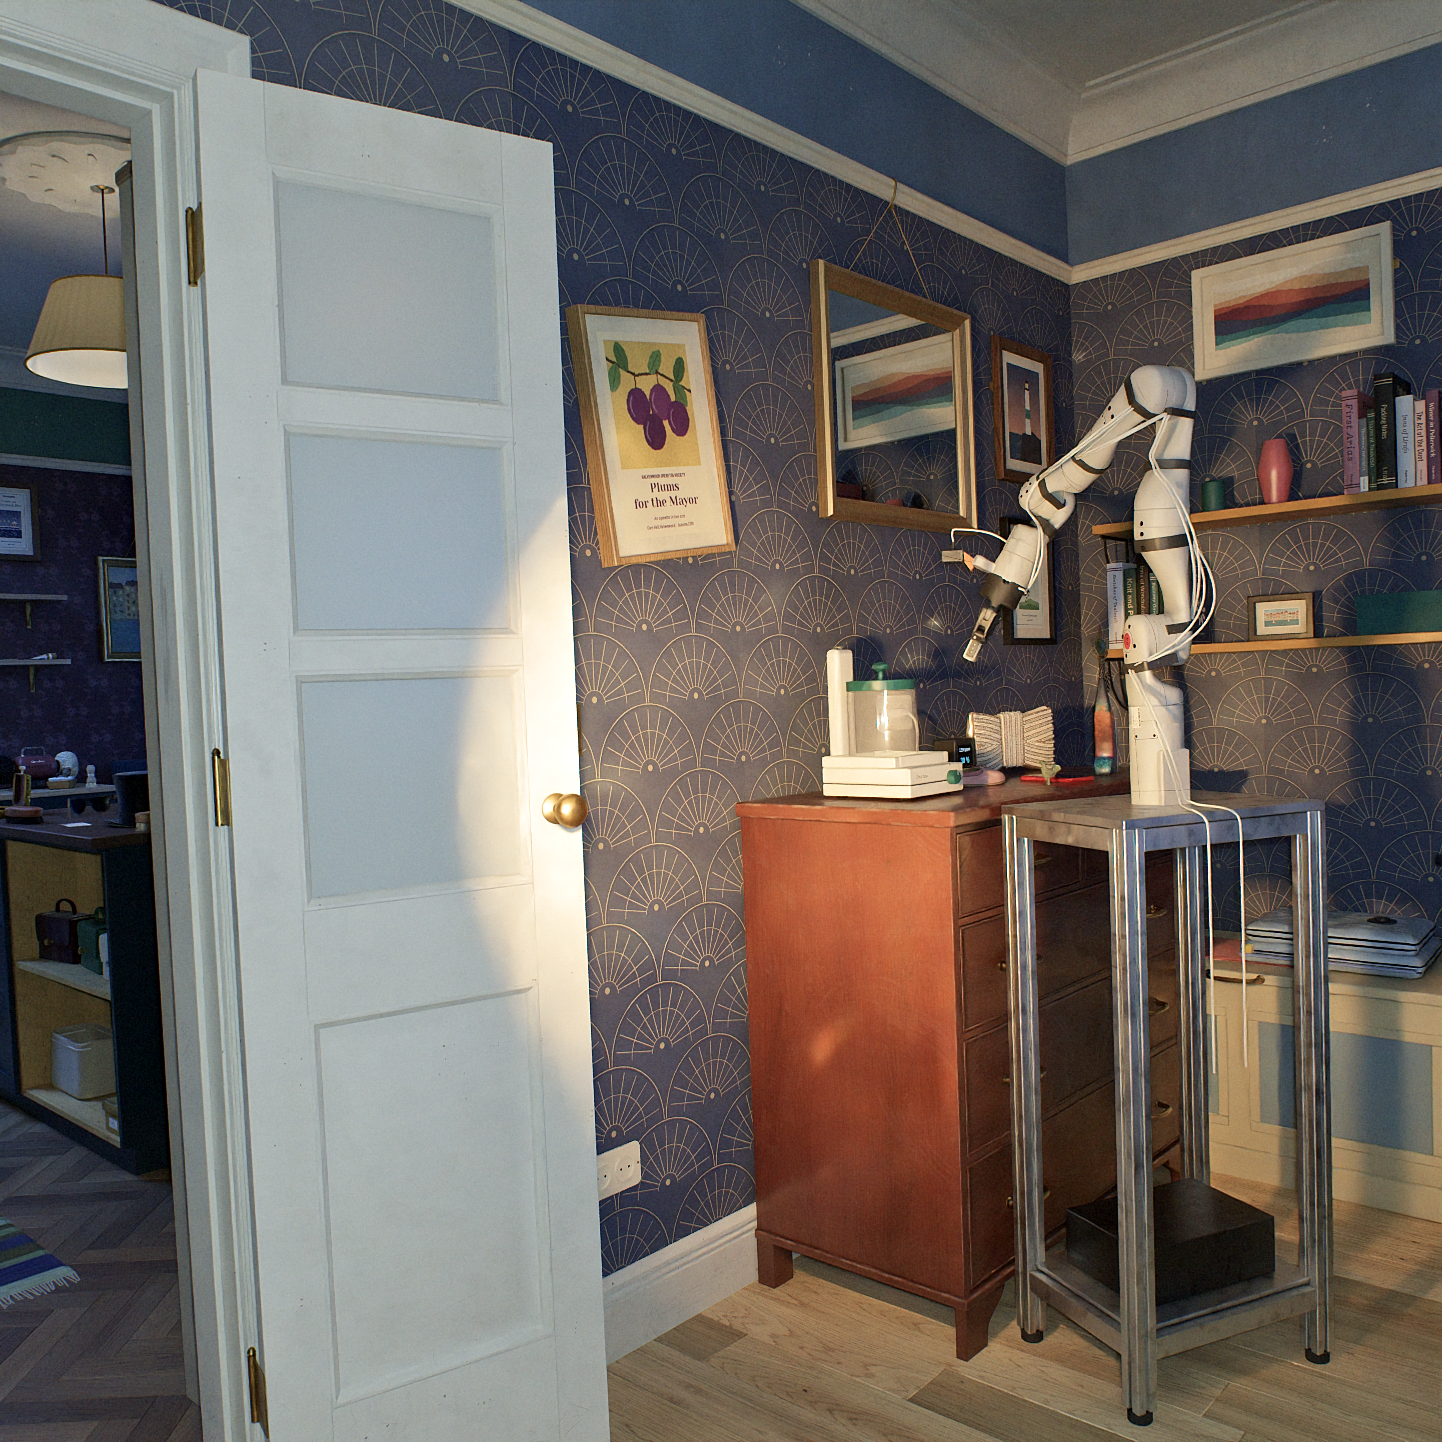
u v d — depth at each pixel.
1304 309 3.181
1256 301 3.261
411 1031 1.787
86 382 3.916
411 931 1.777
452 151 1.802
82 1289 2.596
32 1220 2.964
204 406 1.699
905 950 2.250
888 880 2.267
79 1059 3.567
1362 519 3.126
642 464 2.299
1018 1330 2.294
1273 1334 2.237
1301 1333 2.154
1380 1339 2.201
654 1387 2.155
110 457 5.869
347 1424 1.728
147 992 3.255
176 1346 2.349
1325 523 3.186
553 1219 1.899
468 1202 1.830
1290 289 3.202
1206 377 3.347
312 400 1.697
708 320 2.477
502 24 2.094
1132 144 3.474
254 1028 1.660
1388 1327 2.240
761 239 2.600
